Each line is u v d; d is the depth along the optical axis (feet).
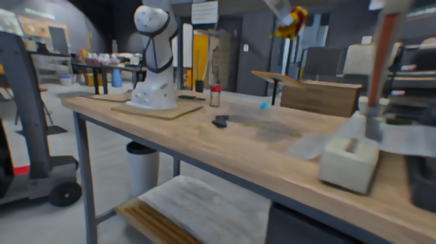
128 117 2.799
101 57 18.393
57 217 5.248
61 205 5.473
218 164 1.897
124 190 6.286
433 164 1.362
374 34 17.781
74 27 33.704
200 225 4.027
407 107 8.998
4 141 5.738
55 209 5.494
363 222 1.317
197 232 3.884
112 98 3.870
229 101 4.281
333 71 11.694
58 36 24.593
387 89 8.193
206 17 3.436
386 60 1.685
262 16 22.567
